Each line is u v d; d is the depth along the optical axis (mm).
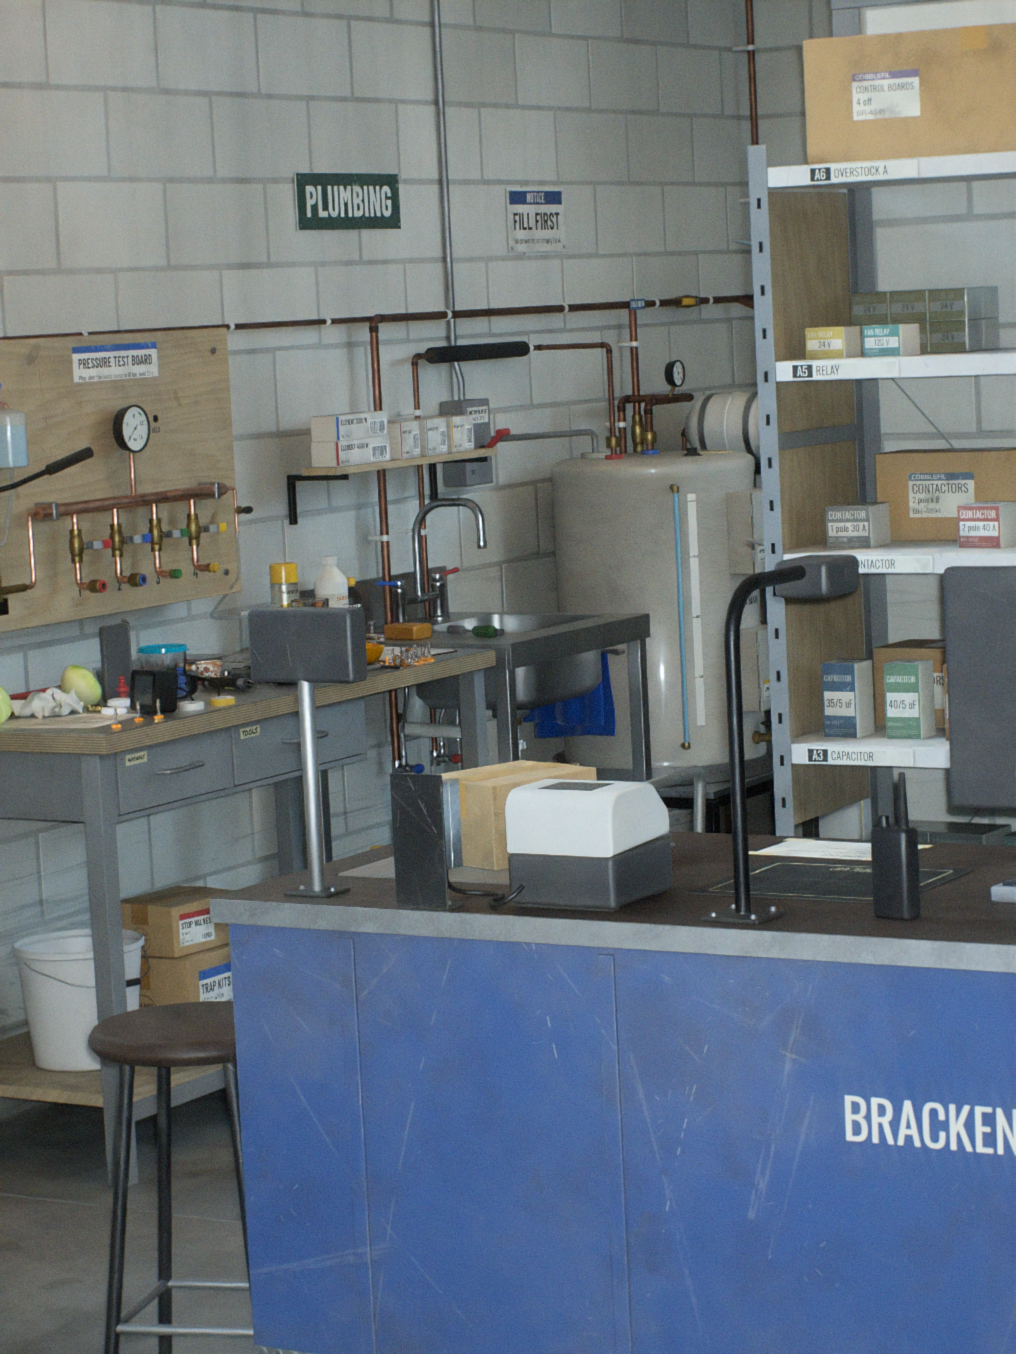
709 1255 4350
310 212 8199
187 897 7220
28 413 7082
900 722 6049
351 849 8401
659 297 9739
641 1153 4384
